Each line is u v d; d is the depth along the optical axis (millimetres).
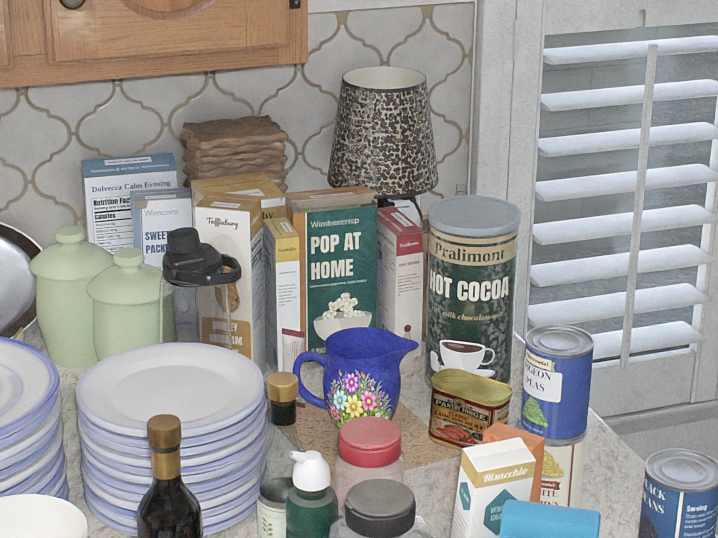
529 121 2233
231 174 2019
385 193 2032
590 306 2424
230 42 1726
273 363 1946
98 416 1534
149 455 1517
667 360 2517
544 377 1541
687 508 1350
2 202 2038
